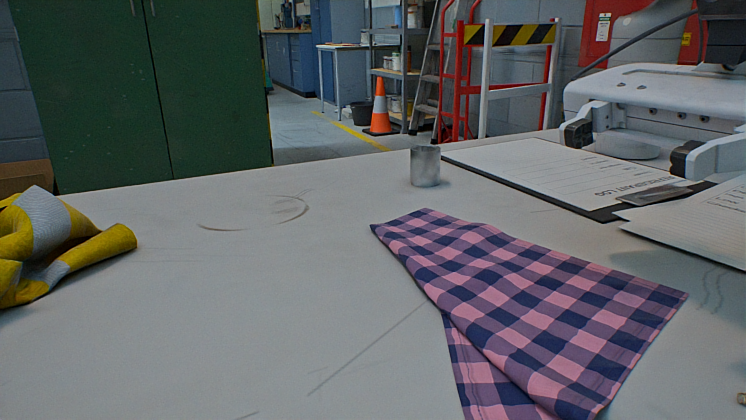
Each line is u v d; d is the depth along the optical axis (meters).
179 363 0.302
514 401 0.265
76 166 2.026
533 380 0.266
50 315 0.357
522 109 3.394
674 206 0.526
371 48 4.754
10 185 2.079
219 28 2.068
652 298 0.360
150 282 0.400
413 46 4.723
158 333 0.333
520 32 2.693
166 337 0.328
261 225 0.511
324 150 3.821
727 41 0.315
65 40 1.870
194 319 0.348
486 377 0.283
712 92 0.305
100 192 0.627
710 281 0.384
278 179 0.665
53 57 1.873
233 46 2.113
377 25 5.423
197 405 0.268
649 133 0.343
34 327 0.342
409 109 4.459
